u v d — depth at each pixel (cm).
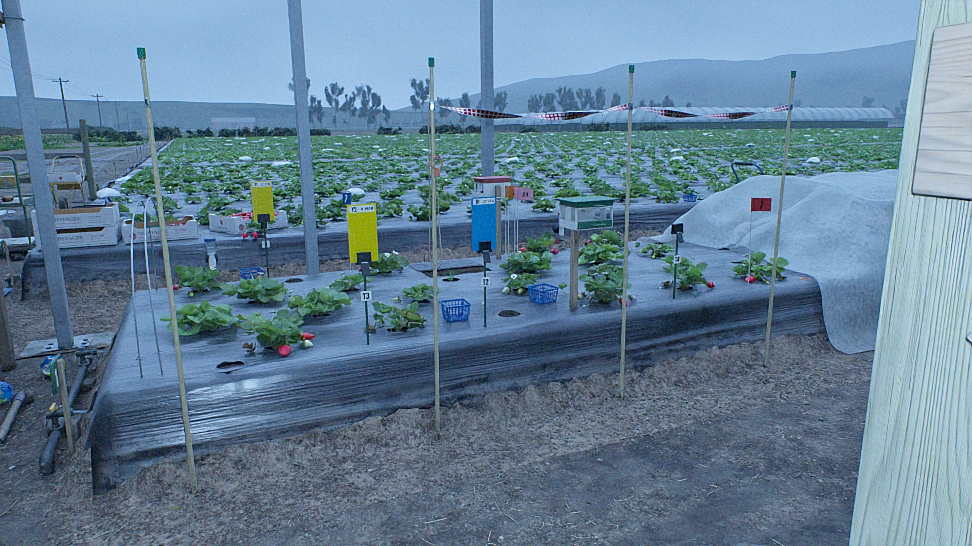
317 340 232.9
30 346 319.7
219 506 181.8
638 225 602.4
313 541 167.0
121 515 177.8
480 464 203.0
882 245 402.0
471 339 238.4
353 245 219.1
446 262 363.2
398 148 2223.1
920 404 47.3
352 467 202.0
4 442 222.0
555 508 180.4
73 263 420.5
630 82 224.0
